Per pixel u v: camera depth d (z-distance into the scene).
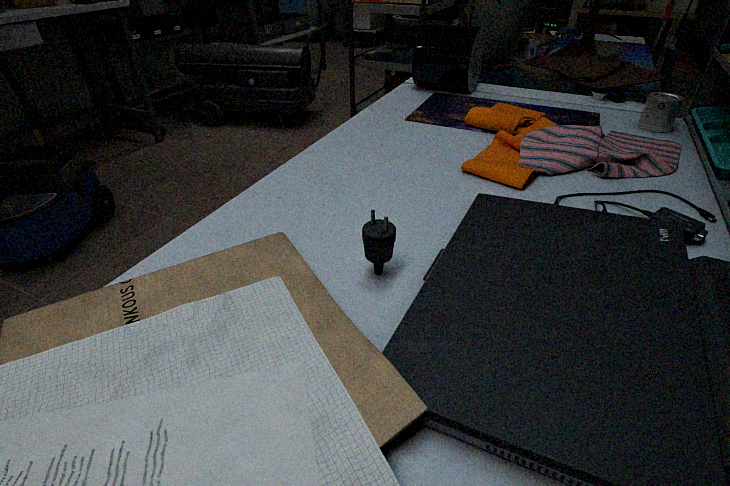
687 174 0.669
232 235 0.541
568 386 0.314
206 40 3.248
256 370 0.364
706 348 0.347
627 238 0.463
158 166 2.359
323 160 0.723
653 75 1.143
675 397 0.298
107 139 2.696
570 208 0.525
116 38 2.521
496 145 0.757
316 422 0.316
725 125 0.761
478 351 0.349
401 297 0.444
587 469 0.263
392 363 0.346
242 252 0.504
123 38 2.287
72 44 2.499
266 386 0.348
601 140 0.729
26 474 0.292
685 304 0.373
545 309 0.383
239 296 0.441
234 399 0.339
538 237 0.479
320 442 0.303
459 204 0.599
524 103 0.958
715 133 0.721
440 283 0.426
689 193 0.619
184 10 3.000
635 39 1.585
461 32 0.954
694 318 0.358
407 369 0.339
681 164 0.699
